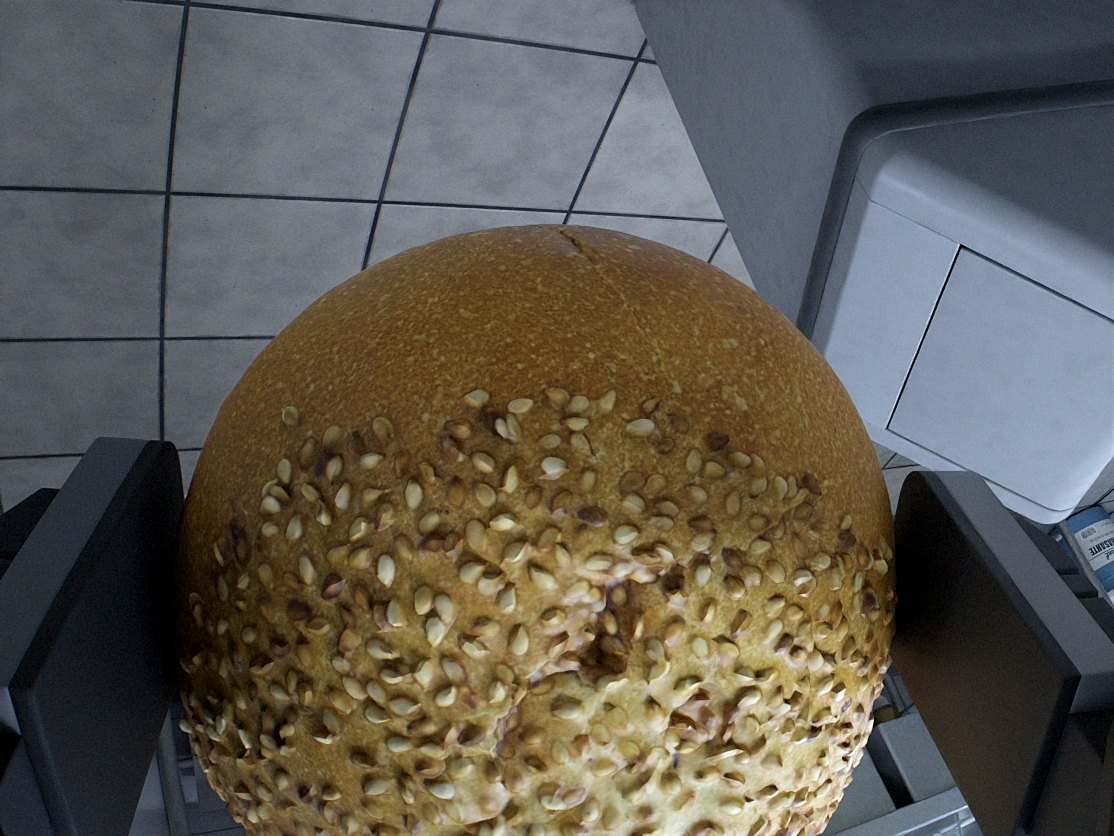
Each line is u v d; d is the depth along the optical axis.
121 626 0.065
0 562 0.061
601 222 1.608
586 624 0.076
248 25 1.032
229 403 0.075
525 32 1.255
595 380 0.079
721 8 1.002
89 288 1.163
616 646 0.077
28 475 1.332
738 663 0.082
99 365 1.266
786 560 0.086
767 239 1.016
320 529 0.069
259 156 1.175
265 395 0.073
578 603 0.075
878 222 0.809
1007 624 0.089
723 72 1.033
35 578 0.056
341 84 1.165
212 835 1.950
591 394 0.079
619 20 1.317
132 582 0.068
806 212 0.912
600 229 0.092
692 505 0.080
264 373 0.075
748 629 0.083
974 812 0.092
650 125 1.496
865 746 2.570
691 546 0.080
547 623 0.073
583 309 0.082
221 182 1.170
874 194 0.790
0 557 0.062
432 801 0.070
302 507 0.069
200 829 1.941
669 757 0.079
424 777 0.070
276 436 0.071
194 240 1.211
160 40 0.978
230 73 1.064
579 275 0.084
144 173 1.091
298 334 0.077
